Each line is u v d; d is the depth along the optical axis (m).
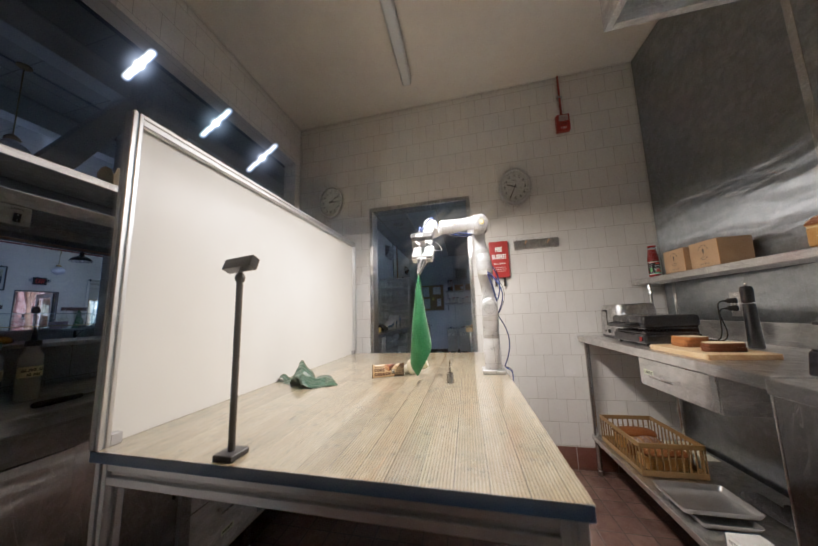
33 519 0.820
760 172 1.546
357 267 3.001
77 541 0.921
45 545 0.840
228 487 0.687
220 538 1.389
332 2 2.019
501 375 1.483
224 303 1.244
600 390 2.350
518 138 2.768
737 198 1.682
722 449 1.874
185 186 1.096
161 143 1.016
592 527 1.707
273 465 0.665
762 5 1.492
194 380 1.089
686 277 1.834
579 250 2.518
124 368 0.871
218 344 1.202
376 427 0.864
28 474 0.815
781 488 1.528
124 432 0.862
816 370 0.832
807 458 0.787
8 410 0.860
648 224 2.416
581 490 0.529
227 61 2.327
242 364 1.323
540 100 2.764
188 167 1.113
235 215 1.331
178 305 1.044
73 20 2.728
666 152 2.227
